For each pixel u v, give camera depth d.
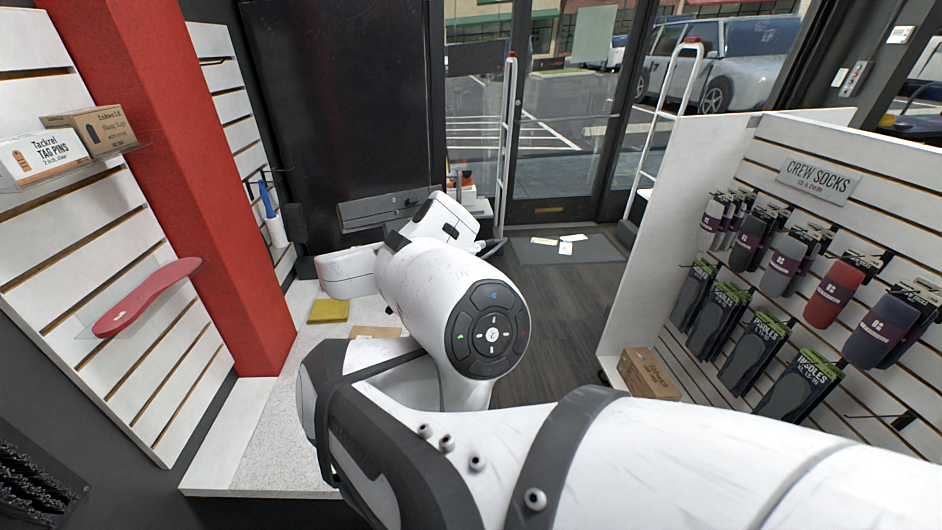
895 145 0.841
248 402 0.938
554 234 3.512
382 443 0.156
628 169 4.922
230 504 0.952
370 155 1.261
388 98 1.145
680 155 1.300
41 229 0.493
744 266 1.216
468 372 0.237
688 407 0.119
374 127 1.202
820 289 0.968
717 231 1.324
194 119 0.686
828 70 2.600
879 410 0.899
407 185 1.322
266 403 0.934
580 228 3.571
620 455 0.104
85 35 0.524
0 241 0.444
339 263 0.388
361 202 0.376
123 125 0.545
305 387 0.270
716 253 1.439
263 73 1.117
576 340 2.291
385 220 0.384
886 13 2.218
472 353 0.232
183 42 0.658
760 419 0.104
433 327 0.235
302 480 0.752
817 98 2.694
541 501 0.103
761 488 0.079
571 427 0.118
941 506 0.063
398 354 0.290
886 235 0.871
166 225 0.723
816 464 0.083
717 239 1.332
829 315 0.954
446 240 0.355
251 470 0.780
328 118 1.191
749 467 0.085
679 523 0.084
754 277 1.266
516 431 0.131
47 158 0.432
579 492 0.103
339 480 0.233
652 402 0.130
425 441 0.144
